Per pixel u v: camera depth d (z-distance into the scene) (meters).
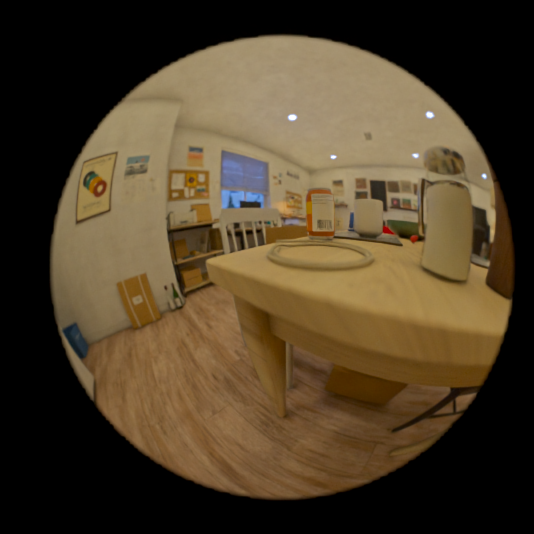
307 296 0.080
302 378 0.609
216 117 1.149
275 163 2.923
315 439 0.259
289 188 3.529
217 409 0.393
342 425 0.301
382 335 0.055
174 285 1.249
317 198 0.259
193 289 1.733
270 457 0.179
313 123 1.554
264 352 0.188
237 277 0.123
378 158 2.384
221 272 0.143
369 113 0.938
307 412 0.406
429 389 0.251
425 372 0.058
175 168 1.333
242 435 0.279
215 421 0.323
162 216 1.019
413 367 0.069
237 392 0.515
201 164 1.639
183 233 1.746
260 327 0.170
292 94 0.856
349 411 0.365
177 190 1.482
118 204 0.579
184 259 1.475
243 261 0.151
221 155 1.871
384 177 2.807
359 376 0.386
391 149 1.747
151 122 0.433
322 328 0.078
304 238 0.335
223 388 0.526
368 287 0.078
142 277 0.905
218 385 0.538
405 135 1.061
